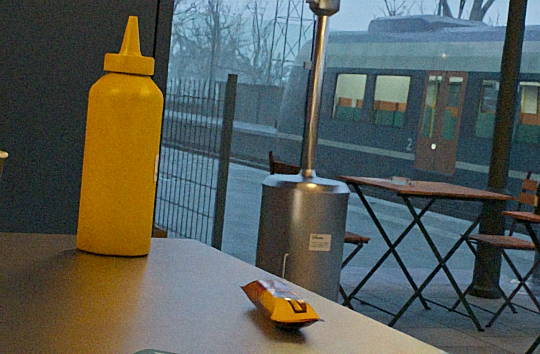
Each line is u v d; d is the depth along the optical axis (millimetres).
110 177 981
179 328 718
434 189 5672
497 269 6894
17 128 2653
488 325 5919
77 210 2737
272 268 4674
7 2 2608
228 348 675
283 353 676
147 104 984
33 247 997
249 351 673
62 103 2690
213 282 904
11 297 765
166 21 2774
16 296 771
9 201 2665
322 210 4628
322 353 686
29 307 738
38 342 644
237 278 935
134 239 993
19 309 729
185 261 1001
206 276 930
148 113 986
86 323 706
